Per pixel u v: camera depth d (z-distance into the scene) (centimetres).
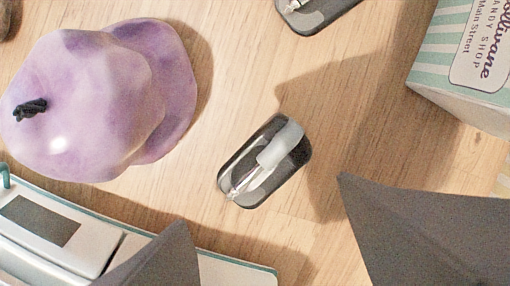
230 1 22.0
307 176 25.0
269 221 25.8
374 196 6.8
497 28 14.3
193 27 22.3
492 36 14.6
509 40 13.1
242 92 23.5
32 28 21.7
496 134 19.1
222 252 26.3
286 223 25.9
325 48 22.9
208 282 21.2
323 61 23.1
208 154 24.4
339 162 24.8
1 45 21.8
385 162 24.9
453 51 18.3
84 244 19.7
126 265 6.9
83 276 17.3
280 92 23.5
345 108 23.9
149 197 25.1
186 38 22.5
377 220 6.3
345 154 24.7
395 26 22.6
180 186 24.9
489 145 24.9
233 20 22.3
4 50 21.9
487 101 13.9
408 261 5.0
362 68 23.3
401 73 23.4
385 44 22.9
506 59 13.1
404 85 23.6
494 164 25.4
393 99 23.8
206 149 24.3
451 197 5.2
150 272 7.0
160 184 24.9
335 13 21.3
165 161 24.5
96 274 17.7
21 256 15.9
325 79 23.4
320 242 26.3
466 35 17.2
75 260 17.9
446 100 19.4
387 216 5.7
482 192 26.0
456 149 24.9
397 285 5.9
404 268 5.3
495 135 19.6
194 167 24.6
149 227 25.7
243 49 22.8
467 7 17.8
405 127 24.4
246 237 26.0
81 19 21.8
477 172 25.5
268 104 23.7
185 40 22.5
